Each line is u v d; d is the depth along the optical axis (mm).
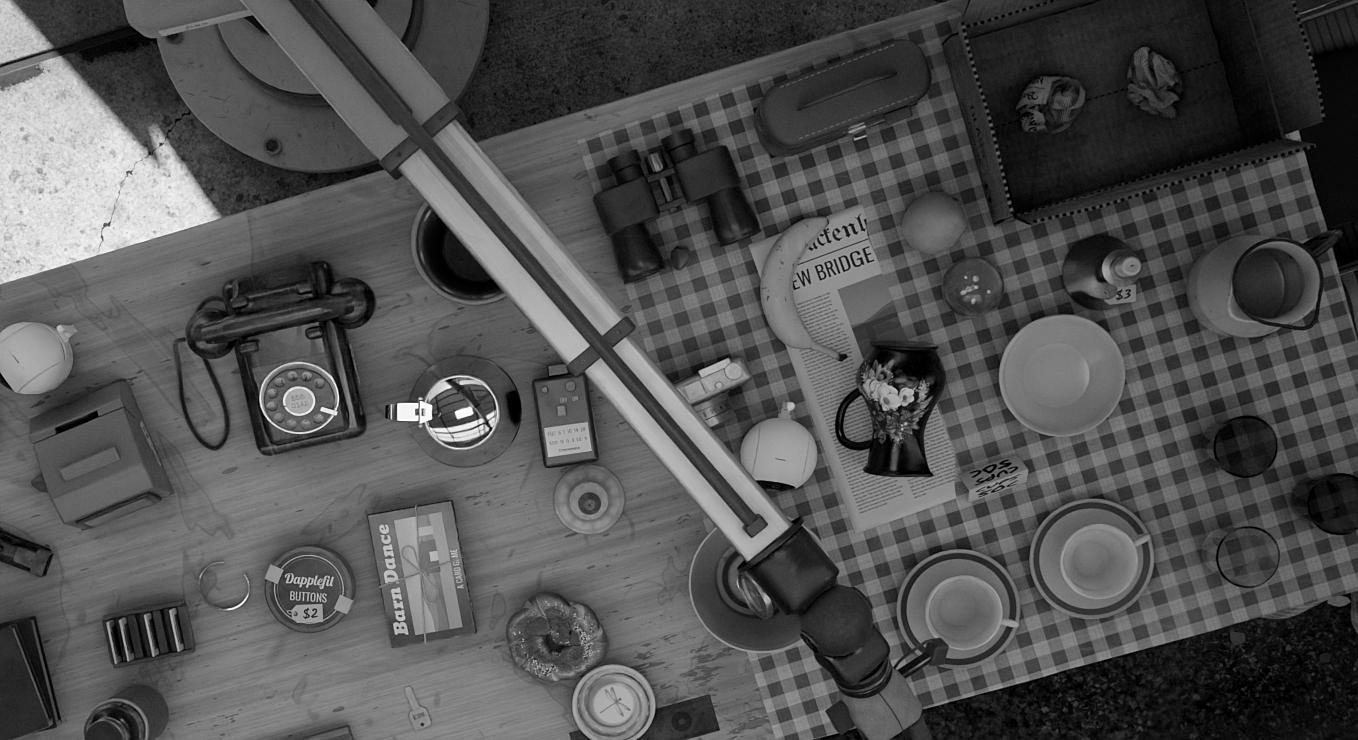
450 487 3092
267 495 3109
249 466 3109
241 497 3112
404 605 3073
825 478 3057
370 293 3001
